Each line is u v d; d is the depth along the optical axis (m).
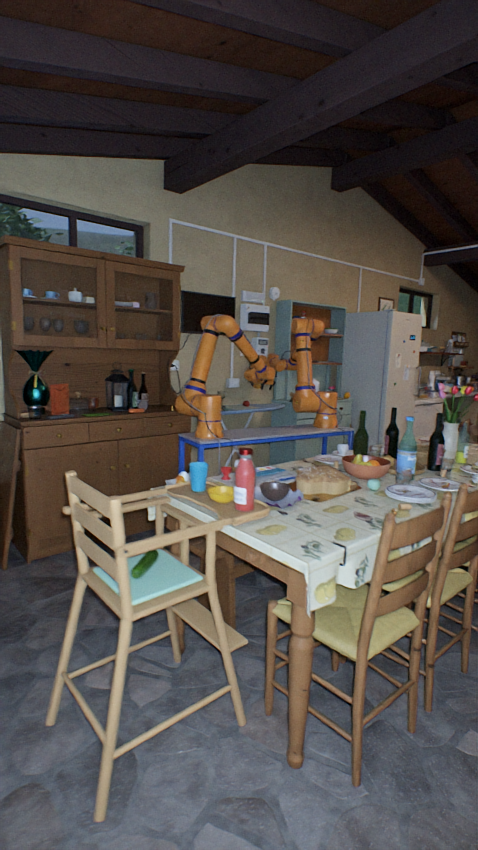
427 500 1.762
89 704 1.706
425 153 3.904
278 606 1.597
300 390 3.509
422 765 1.492
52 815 1.298
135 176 3.320
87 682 1.819
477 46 1.797
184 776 1.428
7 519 2.689
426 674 1.703
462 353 6.643
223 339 4.058
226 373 4.135
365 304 5.352
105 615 2.281
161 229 3.515
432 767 1.484
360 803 1.359
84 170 3.085
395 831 1.280
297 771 1.458
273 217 4.236
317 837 1.258
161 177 3.454
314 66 2.569
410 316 4.707
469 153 4.136
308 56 2.437
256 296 4.171
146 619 2.259
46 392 2.914
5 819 1.283
